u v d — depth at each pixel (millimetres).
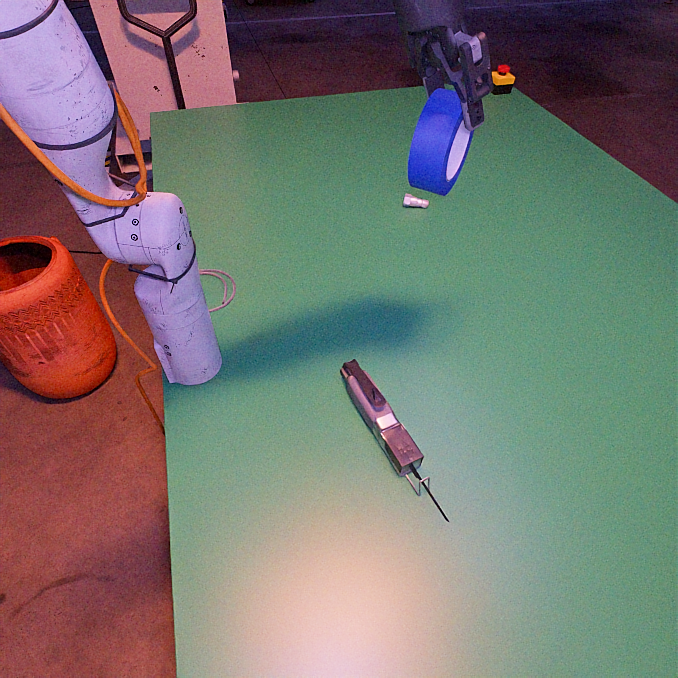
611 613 556
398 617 550
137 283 640
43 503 1460
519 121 1482
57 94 368
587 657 526
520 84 3912
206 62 1665
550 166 1289
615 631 544
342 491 652
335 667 516
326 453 691
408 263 993
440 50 468
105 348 1673
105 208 534
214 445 696
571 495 654
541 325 876
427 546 604
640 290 948
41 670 1175
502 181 1230
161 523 1426
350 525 621
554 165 1293
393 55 4344
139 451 1586
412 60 545
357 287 939
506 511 637
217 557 591
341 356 817
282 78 3907
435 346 836
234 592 564
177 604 555
